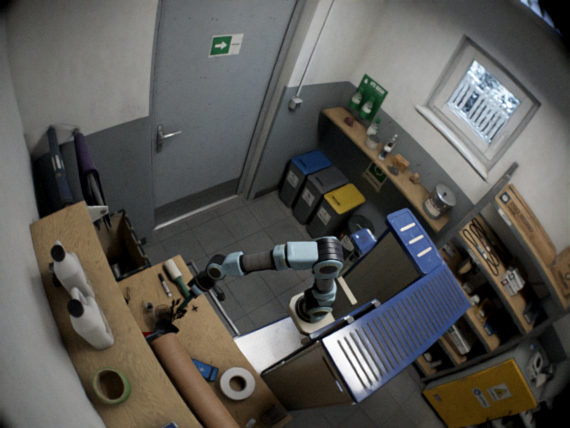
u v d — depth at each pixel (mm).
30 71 893
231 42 1635
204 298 1527
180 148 2122
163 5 1171
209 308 1504
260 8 1526
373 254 1709
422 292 1165
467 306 1183
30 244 706
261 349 2139
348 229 2719
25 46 784
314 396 1095
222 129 2239
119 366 641
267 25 1667
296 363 1158
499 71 1468
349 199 2702
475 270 1948
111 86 1274
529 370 1394
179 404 631
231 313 2409
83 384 578
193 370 850
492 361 1692
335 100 2596
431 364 2337
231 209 2996
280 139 2594
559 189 1318
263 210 3089
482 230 1842
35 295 563
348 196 2720
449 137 1915
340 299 2077
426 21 1668
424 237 1358
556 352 1462
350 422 2064
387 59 2081
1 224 468
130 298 1402
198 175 2500
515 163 1541
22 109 993
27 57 831
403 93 2107
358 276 1864
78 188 1614
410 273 1492
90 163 1140
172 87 1659
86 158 1149
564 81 1023
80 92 1175
